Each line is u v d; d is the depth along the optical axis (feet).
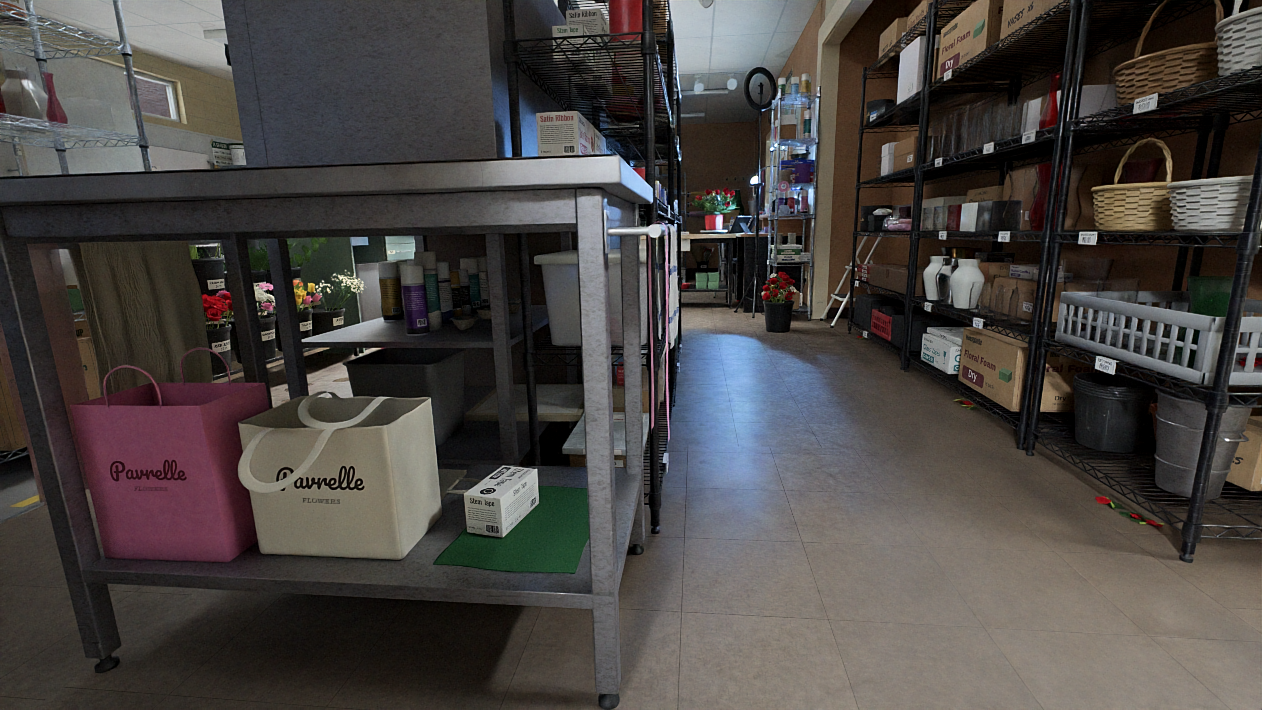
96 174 2.781
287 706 3.284
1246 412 4.544
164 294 4.273
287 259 5.046
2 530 5.392
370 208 2.789
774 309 14.599
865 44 15.307
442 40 4.403
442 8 4.355
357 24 4.448
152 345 4.186
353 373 5.501
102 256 3.828
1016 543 4.790
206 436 3.295
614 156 2.490
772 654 3.601
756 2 16.069
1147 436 6.465
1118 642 3.638
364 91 4.548
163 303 4.273
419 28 4.403
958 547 4.750
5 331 3.123
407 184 2.611
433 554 3.493
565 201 2.678
